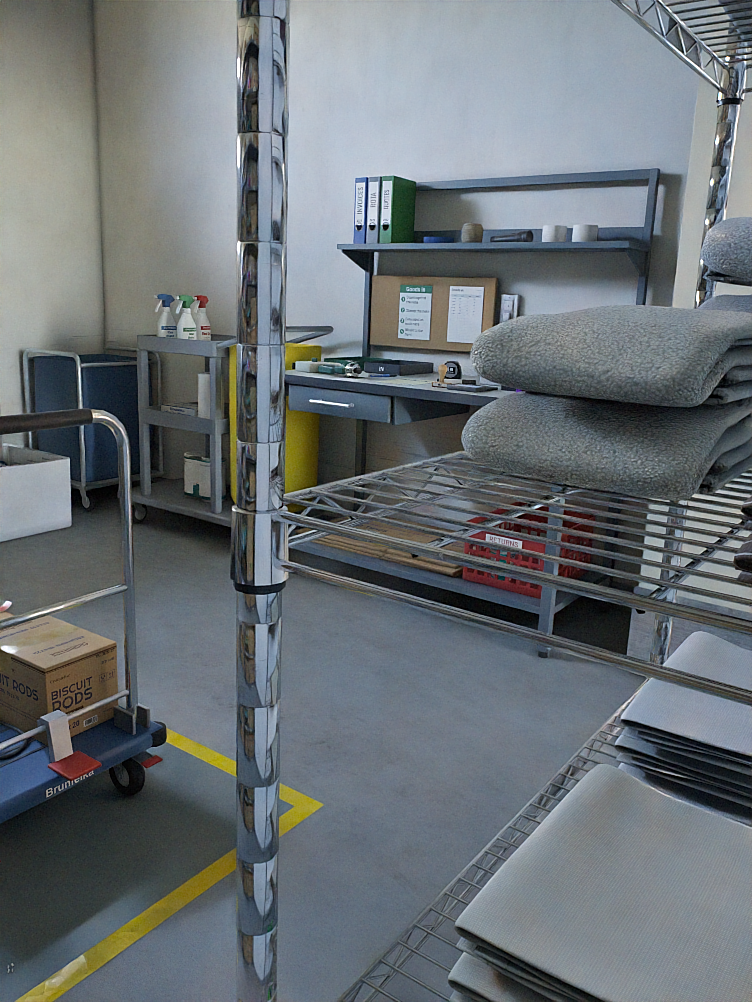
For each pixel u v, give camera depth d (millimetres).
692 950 614
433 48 3125
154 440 4459
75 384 3967
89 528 3827
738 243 700
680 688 938
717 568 2304
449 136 3146
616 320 535
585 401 557
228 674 2413
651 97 2701
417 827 1745
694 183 2179
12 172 3992
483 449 548
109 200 4353
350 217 3473
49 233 4199
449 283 3201
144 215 4214
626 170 2739
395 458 3542
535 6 2874
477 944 630
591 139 2836
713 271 754
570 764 959
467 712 2243
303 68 3489
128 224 4296
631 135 2757
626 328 520
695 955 609
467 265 3191
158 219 4158
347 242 3503
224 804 1798
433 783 1907
